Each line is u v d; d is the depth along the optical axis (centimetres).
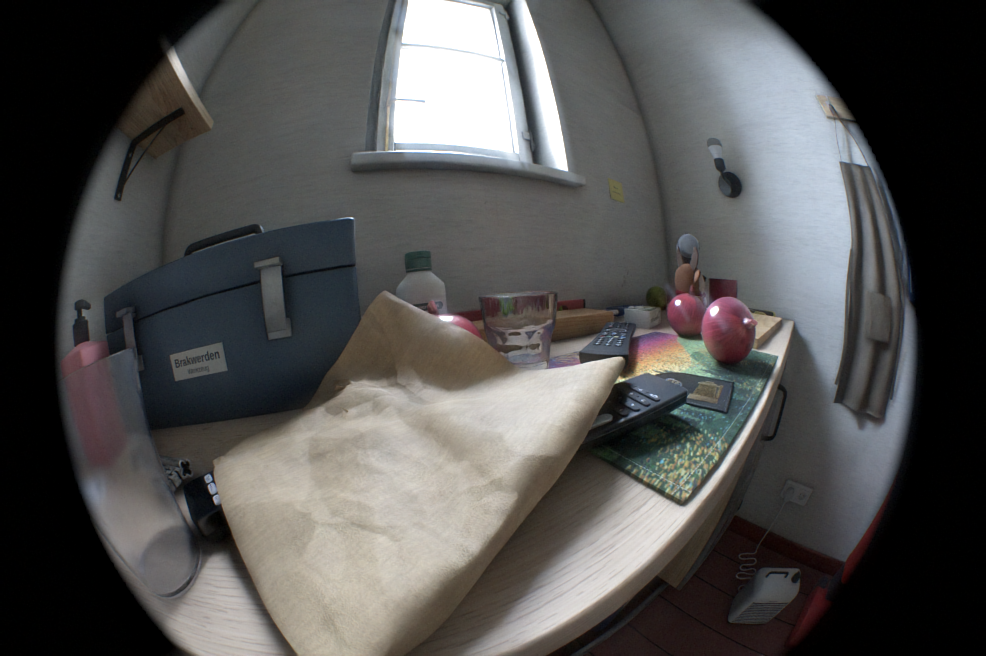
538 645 5.6
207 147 28.2
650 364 30.8
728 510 42.5
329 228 24.2
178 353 17.4
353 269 26.2
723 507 43.4
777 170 41.3
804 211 37.3
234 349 21.3
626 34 62.6
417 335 26.8
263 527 7.6
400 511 10.2
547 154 76.0
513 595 7.7
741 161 53.7
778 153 37.5
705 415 17.3
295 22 23.6
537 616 6.5
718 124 54.7
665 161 84.3
